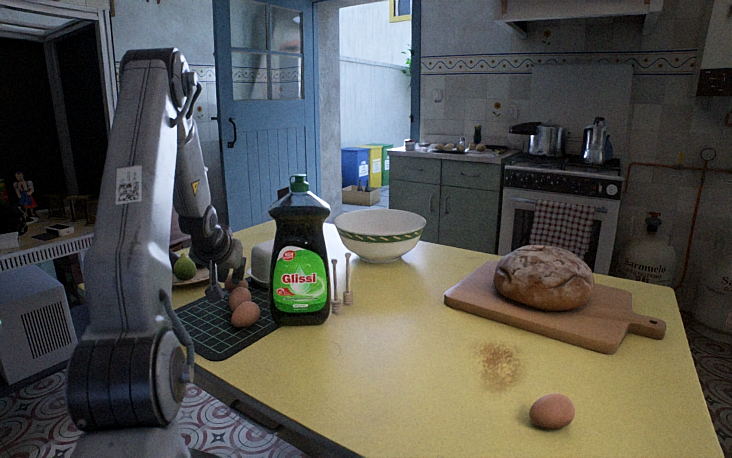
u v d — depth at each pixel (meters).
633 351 0.626
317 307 0.728
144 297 0.294
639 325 0.668
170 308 0.317
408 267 1.004
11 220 1.320
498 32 2.483
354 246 0.992
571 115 2.291
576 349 0.642
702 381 1.626
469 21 2.566
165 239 0.357
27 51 1.575
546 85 2.339
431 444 0.462
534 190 2.013
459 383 0.573
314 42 3.346
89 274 0.284
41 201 1.706
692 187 2.084
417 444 0.463
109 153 0.328
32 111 1.624
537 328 0.690
